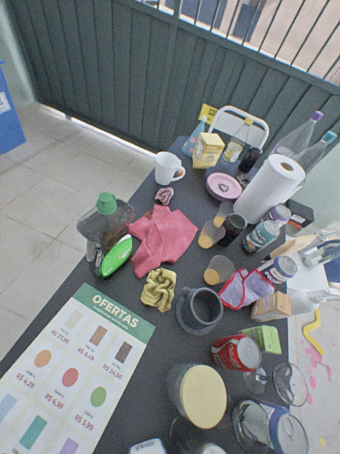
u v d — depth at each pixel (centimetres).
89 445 31.9
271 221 57.8
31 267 112.4
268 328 38.8
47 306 41.7
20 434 30.8
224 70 127.9
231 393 40.7
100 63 153.1
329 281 161.7
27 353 36.5
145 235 56.7
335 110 123.8
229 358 36.3
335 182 162.9
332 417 105.3
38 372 35.4
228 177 80.7
